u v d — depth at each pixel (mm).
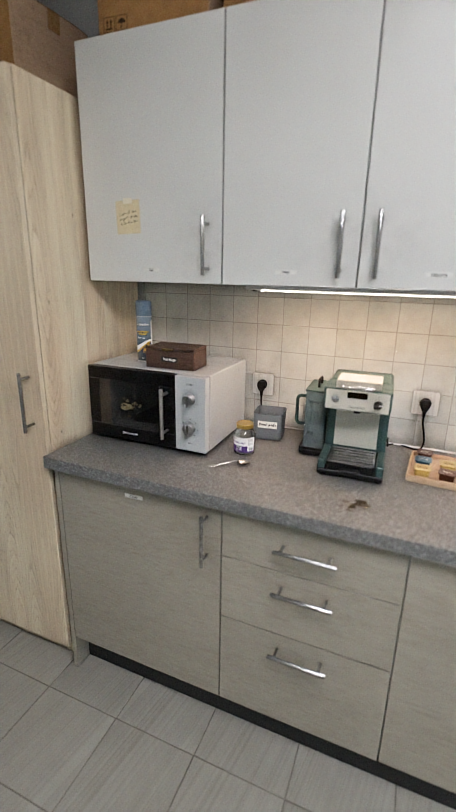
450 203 1041
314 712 1288
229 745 1424
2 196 1249
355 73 1049
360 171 1098
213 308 1700
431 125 1017
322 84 1082
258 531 1200
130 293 1759
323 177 1135
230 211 1253
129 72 1263
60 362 1451
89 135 1364
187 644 1424
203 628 1377
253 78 1139
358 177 1103
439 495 1205
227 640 1350
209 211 1277
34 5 1309
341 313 1517
